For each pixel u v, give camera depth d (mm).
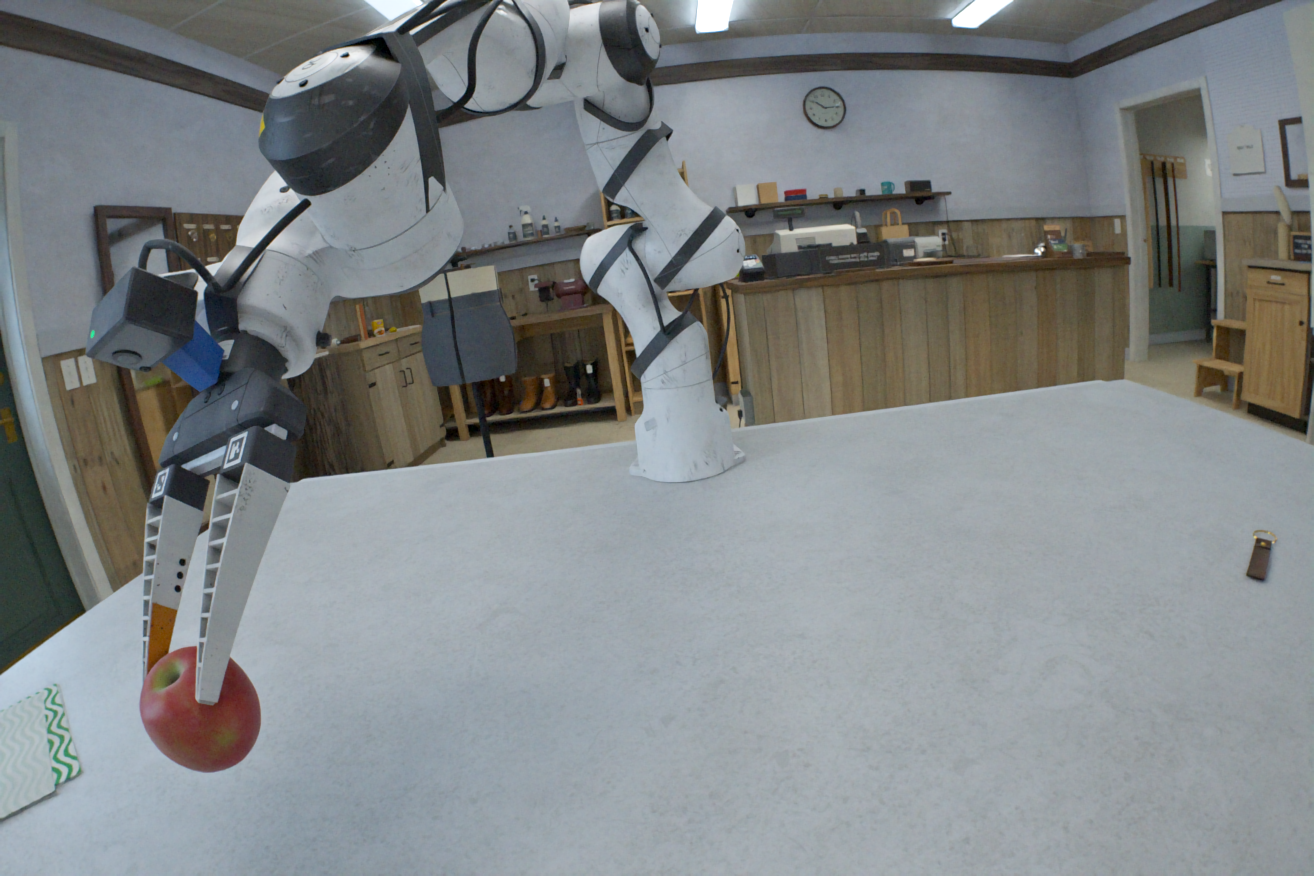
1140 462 661
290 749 384
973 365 2439
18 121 1215
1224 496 514
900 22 3603
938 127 3994
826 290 2388
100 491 1688
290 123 268
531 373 4606
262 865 268
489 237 4348
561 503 868
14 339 1342
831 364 2465
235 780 342
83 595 1583
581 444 3793
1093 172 3889
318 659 513
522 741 396
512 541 756
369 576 692
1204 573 403
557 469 1028
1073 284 2319
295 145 273
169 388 2109
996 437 860
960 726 340
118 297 235
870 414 1087
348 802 333
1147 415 823
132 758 346
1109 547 495
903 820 279
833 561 594
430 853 293
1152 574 431
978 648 413
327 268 368
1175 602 383
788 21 3612
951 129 3991
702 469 885
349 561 741
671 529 732
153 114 1951
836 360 2460
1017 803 265
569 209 4280
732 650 478
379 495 1009
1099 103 3551
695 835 299
